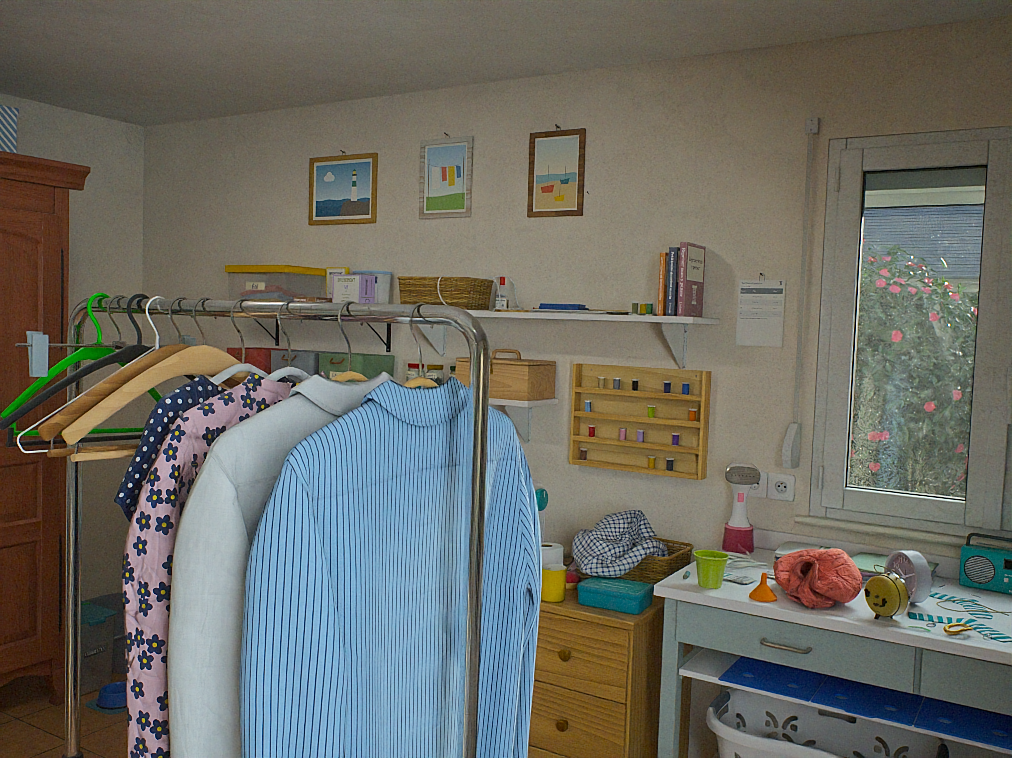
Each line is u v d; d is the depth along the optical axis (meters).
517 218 3.330
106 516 4.361
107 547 4.376
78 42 3.052
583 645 2.603
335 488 1.003
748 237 2.889
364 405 1.062
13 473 3.356
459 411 1.197
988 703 2.034
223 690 1.033
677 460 3.029
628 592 2.595
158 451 1.190
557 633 2.646
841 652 2.196
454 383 1.200
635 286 3.096
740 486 2.795
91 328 4.235
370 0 2.553
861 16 2.545
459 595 1.227
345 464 1.015
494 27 2.749
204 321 4.227
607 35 2.787
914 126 2.627
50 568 3.498
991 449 2.522
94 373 4.262
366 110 3.684
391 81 3.412
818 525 2.779
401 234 3.611
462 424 1.211
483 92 3.389
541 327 3.292
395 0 2.546
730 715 2.716
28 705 3.580
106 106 3.996
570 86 3.200
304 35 2.891
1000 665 2.019
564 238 3.232
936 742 2.462
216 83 3.531
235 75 3.403
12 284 3.308
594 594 2.632
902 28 2.632
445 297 3.238
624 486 3.140
